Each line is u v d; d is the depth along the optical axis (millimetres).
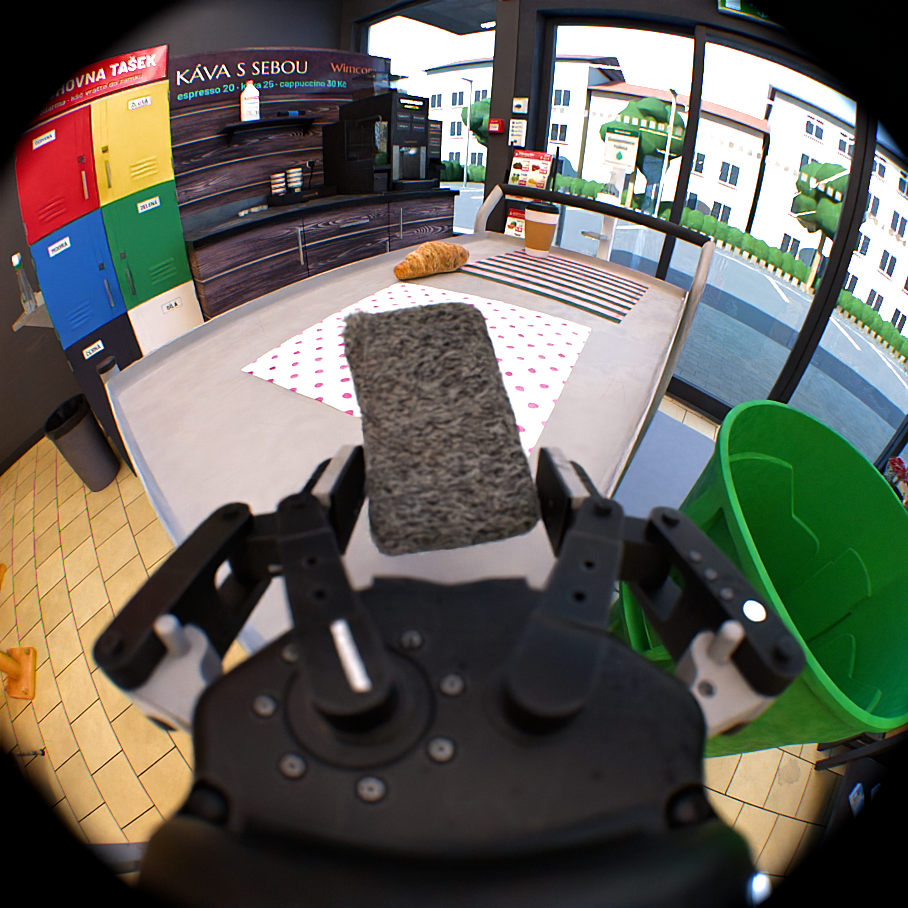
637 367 336
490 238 719
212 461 219
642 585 89
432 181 1665
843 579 460
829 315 1024
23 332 1033
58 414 998
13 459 1211
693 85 804
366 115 1338
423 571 176
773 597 251
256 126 1142
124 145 535
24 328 1029
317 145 1488
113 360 265
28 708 408
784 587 654
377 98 1234
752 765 569
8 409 1091
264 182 1414
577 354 341
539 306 429
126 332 961
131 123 495
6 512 961
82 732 480
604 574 61
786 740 228
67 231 549
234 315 373
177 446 227
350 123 1338
